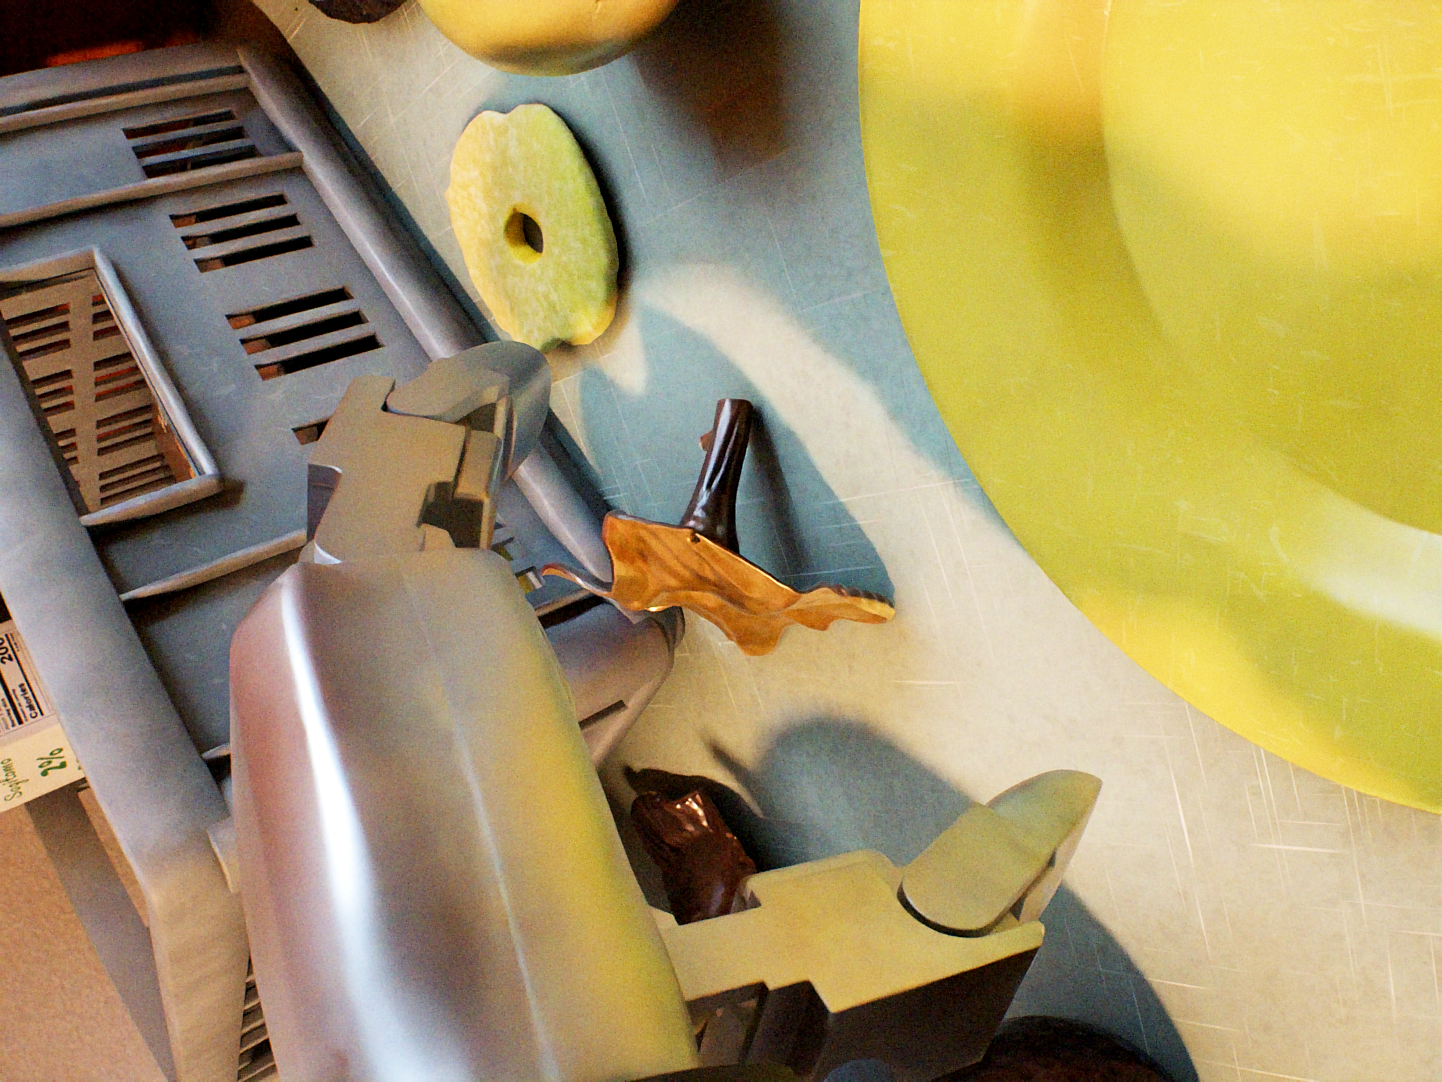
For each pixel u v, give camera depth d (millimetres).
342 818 112
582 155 305
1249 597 196
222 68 396
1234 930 242
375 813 113
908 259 222
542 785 123
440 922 109
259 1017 406
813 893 151
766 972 137
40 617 261
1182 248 197
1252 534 196
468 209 349
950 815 297
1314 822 219
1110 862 263
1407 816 203
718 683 352
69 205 334
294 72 417
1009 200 206
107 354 493
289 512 314
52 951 620
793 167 262
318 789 115
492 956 109
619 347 331
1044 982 292
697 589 272
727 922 143
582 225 311
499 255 345
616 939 116
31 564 267
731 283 289
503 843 116
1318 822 218
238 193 371
